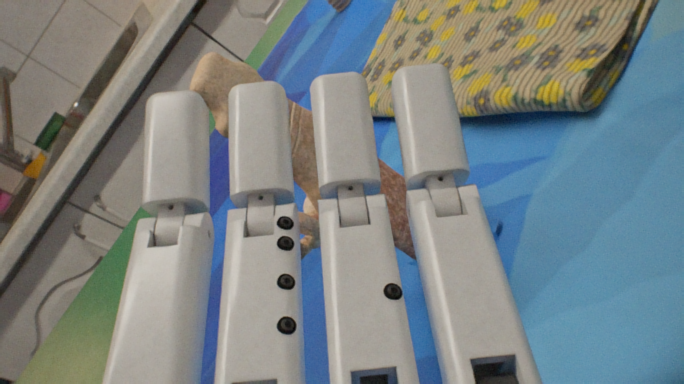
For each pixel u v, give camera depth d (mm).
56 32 1360
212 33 931
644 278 174
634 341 167
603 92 217
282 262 102
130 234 665
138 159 971
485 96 248
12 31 1324
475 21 297
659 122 193
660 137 188
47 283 1000
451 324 91
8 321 1001
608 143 205
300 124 185
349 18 478
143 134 956
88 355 555
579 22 240
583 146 215
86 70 1419
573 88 210
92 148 905
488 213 238
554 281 198
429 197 112
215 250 444
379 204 111
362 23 451
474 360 87
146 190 115
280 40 599
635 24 225
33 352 1047
